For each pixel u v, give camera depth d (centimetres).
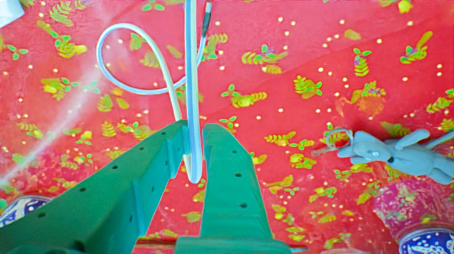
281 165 40.7
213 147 9.1
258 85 33.7
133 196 7.8
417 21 29.4
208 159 9.3
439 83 33.1
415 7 28.6
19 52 32.0
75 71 33.1
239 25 29.9
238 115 36.1
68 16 29.7
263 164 40.6
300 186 43.0
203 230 6.2
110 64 32.5
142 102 35.2
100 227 6.4
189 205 45.8
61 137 38.6
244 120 36.5
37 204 43.5
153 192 8.6
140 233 8.1
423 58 31.5
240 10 29.1
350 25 29.7
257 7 28.9
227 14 29.3
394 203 44.7
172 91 19.8
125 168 8.3
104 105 35.6
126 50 31.5
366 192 43.5
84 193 7.4
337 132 37.3
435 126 36.5
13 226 6.3
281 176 41.9
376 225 47.7
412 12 28.9
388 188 42.9
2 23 28.2
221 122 36.7
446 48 30.9
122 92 34.5
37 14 29.6
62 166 41.5
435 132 37.1
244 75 33.0
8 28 30.5
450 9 28.6
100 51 31.3
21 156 40.6
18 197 45.5
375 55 31.4
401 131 37.1
